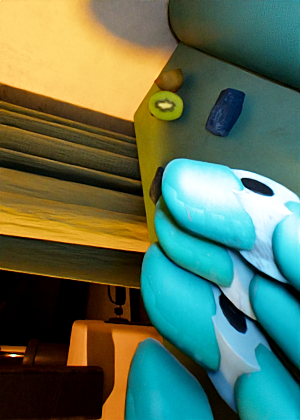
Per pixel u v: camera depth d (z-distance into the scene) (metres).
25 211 0.253
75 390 0.305
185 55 0.276
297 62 0.079
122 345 0.364
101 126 0.560
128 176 0.423
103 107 0.503
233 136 0.145
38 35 0.373
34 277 2.624
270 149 0.115
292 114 0.110
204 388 0.107
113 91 0.463
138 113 0.407
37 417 0.275
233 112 0.141
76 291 1.929
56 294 2.563
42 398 0.289
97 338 0.379
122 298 0.734
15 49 0.398
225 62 0.183
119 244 0.273
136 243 0.280
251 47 0.103
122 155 0.429
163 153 0.242
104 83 0.447
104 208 0.312
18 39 0.382
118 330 0.383
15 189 0.282
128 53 0.389
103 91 0.465
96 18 0.344
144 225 0.294
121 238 0.275
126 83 0.443
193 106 0.211
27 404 0.280
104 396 0.319
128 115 0.520
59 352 0.568
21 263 0.252
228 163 0.141
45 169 0.346
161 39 0.365
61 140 0.392
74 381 0.312
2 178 0.288
